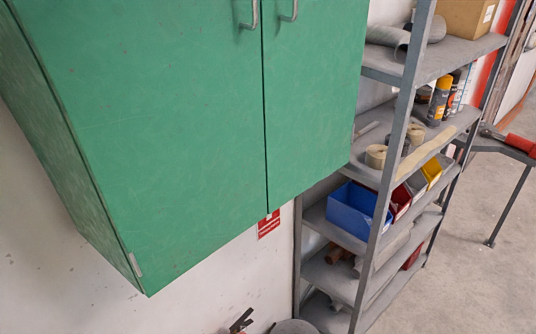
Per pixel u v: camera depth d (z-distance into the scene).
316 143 0.906
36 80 0.413
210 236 0.760
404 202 1.674
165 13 0.447
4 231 0.678
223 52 0.551
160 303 1.178
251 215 0.841
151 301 1.138
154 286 0.693
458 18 1.342
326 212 1.556
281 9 0.595
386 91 1.707
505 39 1.467
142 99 0.485
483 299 2.474
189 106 0.555
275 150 0.791
